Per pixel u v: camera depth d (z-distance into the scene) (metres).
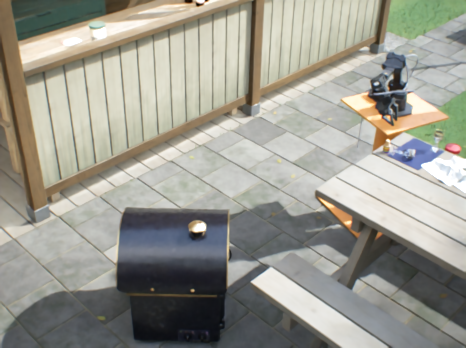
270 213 3.946
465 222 2.722
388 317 2.667
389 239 3.158
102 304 3.295
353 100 3.653
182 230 2.880
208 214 2.975
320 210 3.981
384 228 2.688
